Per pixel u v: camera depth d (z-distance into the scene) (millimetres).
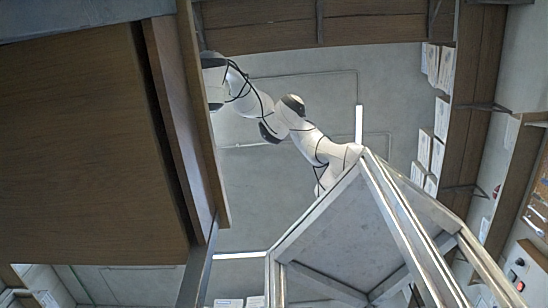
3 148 486
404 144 3169
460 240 690
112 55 419
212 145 651
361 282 841
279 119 1165
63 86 437
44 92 440
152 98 498
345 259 795
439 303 322
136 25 444
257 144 3119
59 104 451
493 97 2136
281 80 2858
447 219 691
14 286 3216
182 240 581
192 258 578
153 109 499
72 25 225
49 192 531
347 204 664
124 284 4200
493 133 2202
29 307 3425
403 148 3190
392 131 3099
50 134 475
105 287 4253
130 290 4262
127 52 417
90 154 493
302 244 716
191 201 559
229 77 985
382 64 2784
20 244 599
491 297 2079
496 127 2157
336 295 809
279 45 1985
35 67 421
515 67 1863
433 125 3068
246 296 4272
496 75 2056
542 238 1712
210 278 4090
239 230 3682
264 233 3705
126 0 324
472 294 2582
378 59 2762
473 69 2040
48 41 404
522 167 1790
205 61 847
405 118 3033
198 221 581
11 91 437
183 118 540
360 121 3001
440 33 1930
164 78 457
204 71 852
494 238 2080
